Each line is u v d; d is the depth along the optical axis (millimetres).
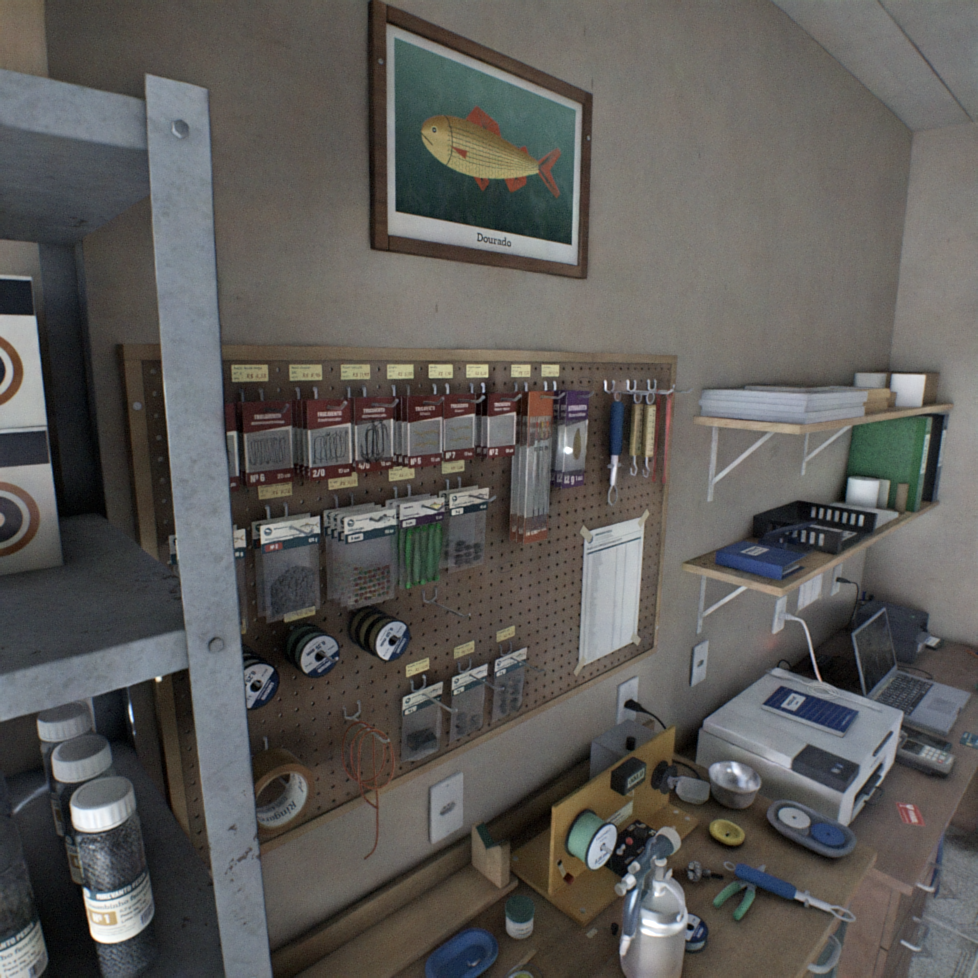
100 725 739
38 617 415
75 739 500
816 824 1309
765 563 1520
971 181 2263
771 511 1939
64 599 447
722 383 1635
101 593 460
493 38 985
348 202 867
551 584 1255
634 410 1317
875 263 2277
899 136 2275
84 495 694
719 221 1511
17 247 628
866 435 2289
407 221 925
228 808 438
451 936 1058
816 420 1438
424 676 1067
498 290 1074
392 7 845
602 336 1278
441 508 908
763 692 1763
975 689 2098
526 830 1312
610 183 1225
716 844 1272
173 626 407
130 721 738
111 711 746
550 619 1270
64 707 546
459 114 956
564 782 1385
